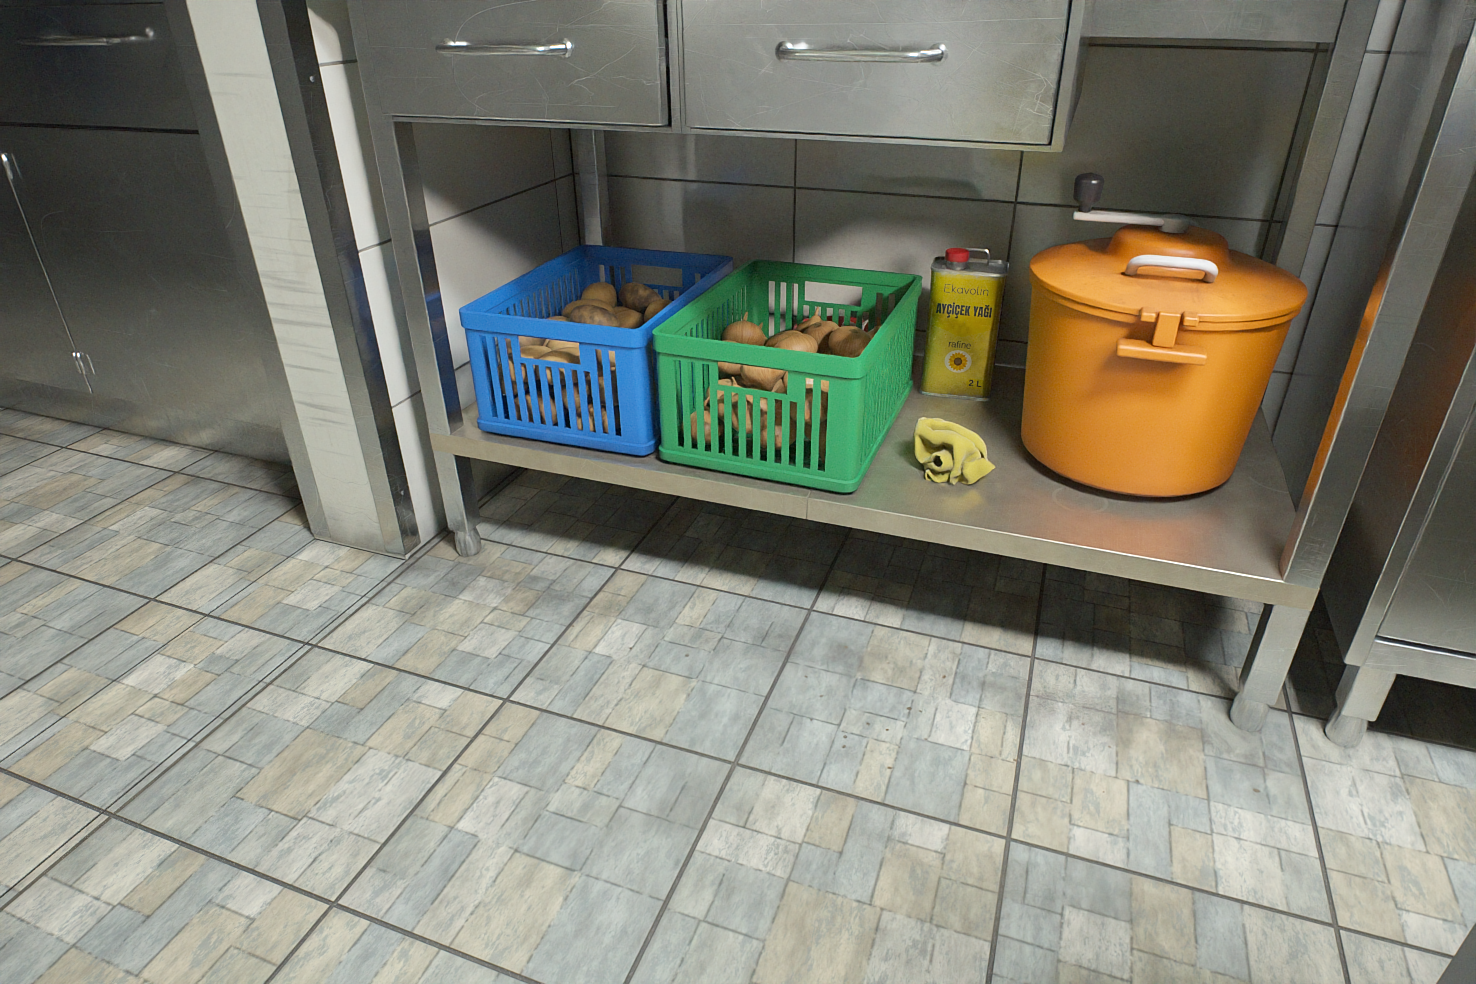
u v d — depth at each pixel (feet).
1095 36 4.334
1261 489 4.062
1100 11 4.278
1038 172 4.964
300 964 2.930
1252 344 3.529
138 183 4.921
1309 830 3.355
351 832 3.392
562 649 4.320
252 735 3.834
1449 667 3.302
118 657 4.284
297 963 2.933
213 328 5.249
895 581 4.782
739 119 3.242
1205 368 3.552
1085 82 4.680
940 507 3.949
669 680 4.123
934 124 3.021
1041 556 3.757
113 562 4.995
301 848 3.329
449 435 4.623
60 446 6.276
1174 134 4.648
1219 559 3.578
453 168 4.819
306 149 3.929
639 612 4.568
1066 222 5.034
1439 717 3.858
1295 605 3.469
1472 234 2.944
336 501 4.975
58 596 4.717
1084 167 4.871
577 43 3.318
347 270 4.221
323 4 3.838
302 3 3.728
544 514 5.410
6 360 6.133
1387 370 2.977
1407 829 3.350
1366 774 3.587
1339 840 3.314
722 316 5.104
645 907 3.111
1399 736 3.772
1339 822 3.385
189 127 4.611
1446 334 3.021
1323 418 4.226
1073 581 4.767
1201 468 3.832
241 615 4.567
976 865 3.246
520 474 5.850
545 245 5.788
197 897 3.147
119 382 5.800
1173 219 3.736
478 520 4.991
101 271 5.363
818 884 3.185
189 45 3.888
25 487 5.756
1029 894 3.139
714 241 5.832
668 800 3.519
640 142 5.691
